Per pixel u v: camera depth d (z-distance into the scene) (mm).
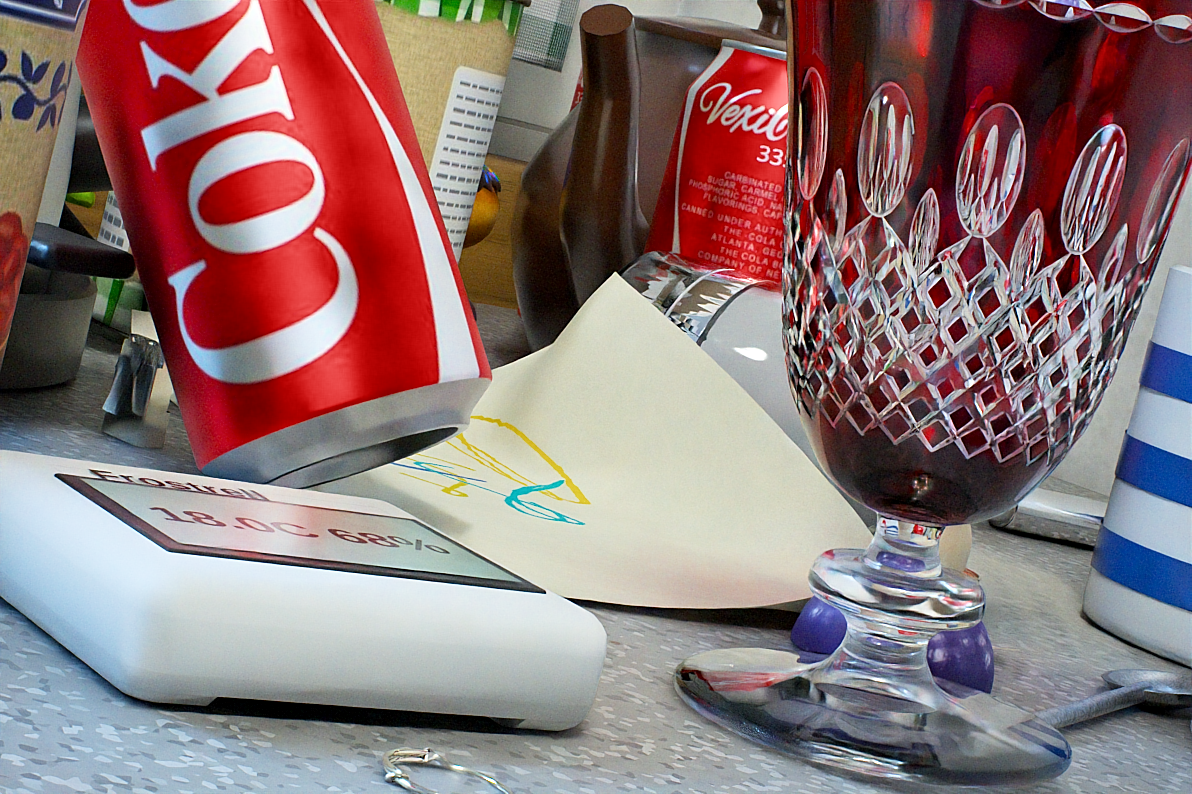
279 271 492
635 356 642
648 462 635
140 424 546
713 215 708
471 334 513
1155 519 630
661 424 635
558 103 1124
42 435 533
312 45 502
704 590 554
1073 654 602
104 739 336
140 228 508
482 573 403
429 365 498
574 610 399
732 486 623
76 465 406
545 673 393
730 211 706
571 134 840
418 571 393
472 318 518
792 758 427
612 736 410
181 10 498
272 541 385
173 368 509
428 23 675
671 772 397
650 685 453
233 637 358
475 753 378
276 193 494
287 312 492
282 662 364
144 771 327
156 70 499
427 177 521
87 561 365
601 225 770
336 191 497
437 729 386
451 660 382
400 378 494
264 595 362
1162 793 475
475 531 551
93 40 509
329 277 493
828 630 512
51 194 587
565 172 830
